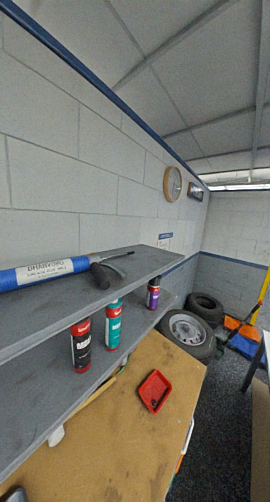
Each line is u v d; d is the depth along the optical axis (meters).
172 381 0.670
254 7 0.936
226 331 2.019
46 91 0.394
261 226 1.882
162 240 1.204
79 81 0.457
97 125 0.545
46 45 0.365
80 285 0.359
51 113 0.417
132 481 0.372
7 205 0.384
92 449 0.431
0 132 0.341
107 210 0.676
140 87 1.816
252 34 1.111
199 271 2.561
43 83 0.383
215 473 0.779
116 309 0.405
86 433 0.469
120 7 1.028
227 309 2.300
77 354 0.352
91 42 1.306
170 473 0.392
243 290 2.114
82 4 1.014
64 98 0.435
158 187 0.996
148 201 0.933
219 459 0.840
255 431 0.851
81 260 0.413
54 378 0.351
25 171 0.400
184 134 2.825
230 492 0.704
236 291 2.182
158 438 0.472
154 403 0.574
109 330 0.419
